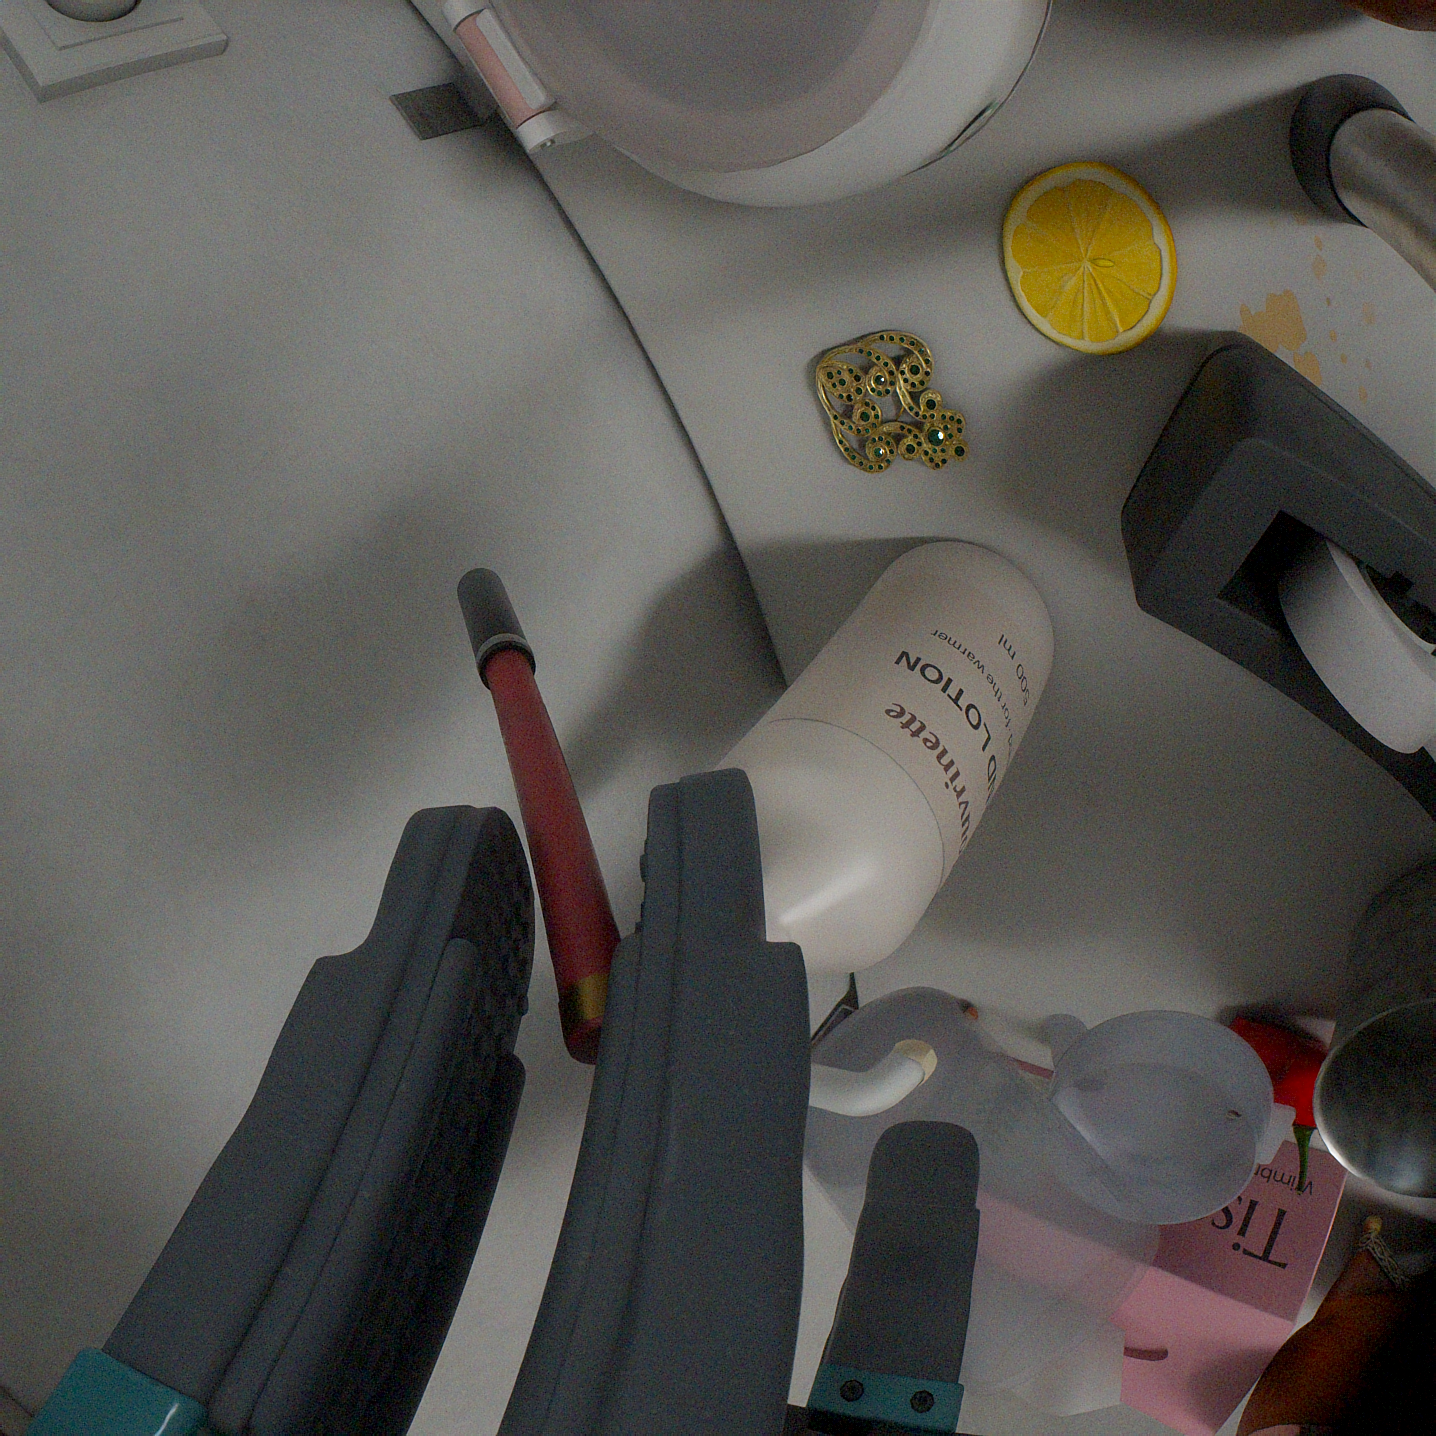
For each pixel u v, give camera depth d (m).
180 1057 0.222
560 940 0.068
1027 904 0.160
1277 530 0.057
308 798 0.237
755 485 0.241
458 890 0.072
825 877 0.127
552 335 0.272
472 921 0.071
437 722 0.246
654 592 0.267
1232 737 0.080
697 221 0.213
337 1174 0.050
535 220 0.278
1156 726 0.106
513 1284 0.228
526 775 0.093
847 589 0.216
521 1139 0.235
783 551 0.239
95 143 0.252
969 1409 0.168
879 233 0.153
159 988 0.224
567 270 0.278
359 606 0.246
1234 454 0.054
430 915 0.071
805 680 0.167
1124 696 0.117
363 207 0.265
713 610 0.271
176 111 0.258
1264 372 0.050
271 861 0.233
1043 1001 0.152
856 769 0.130
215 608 0.239
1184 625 0.074
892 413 0.175
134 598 0.236
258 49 0.268
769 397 0.219
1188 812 0.095
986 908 0.179
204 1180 0.056
